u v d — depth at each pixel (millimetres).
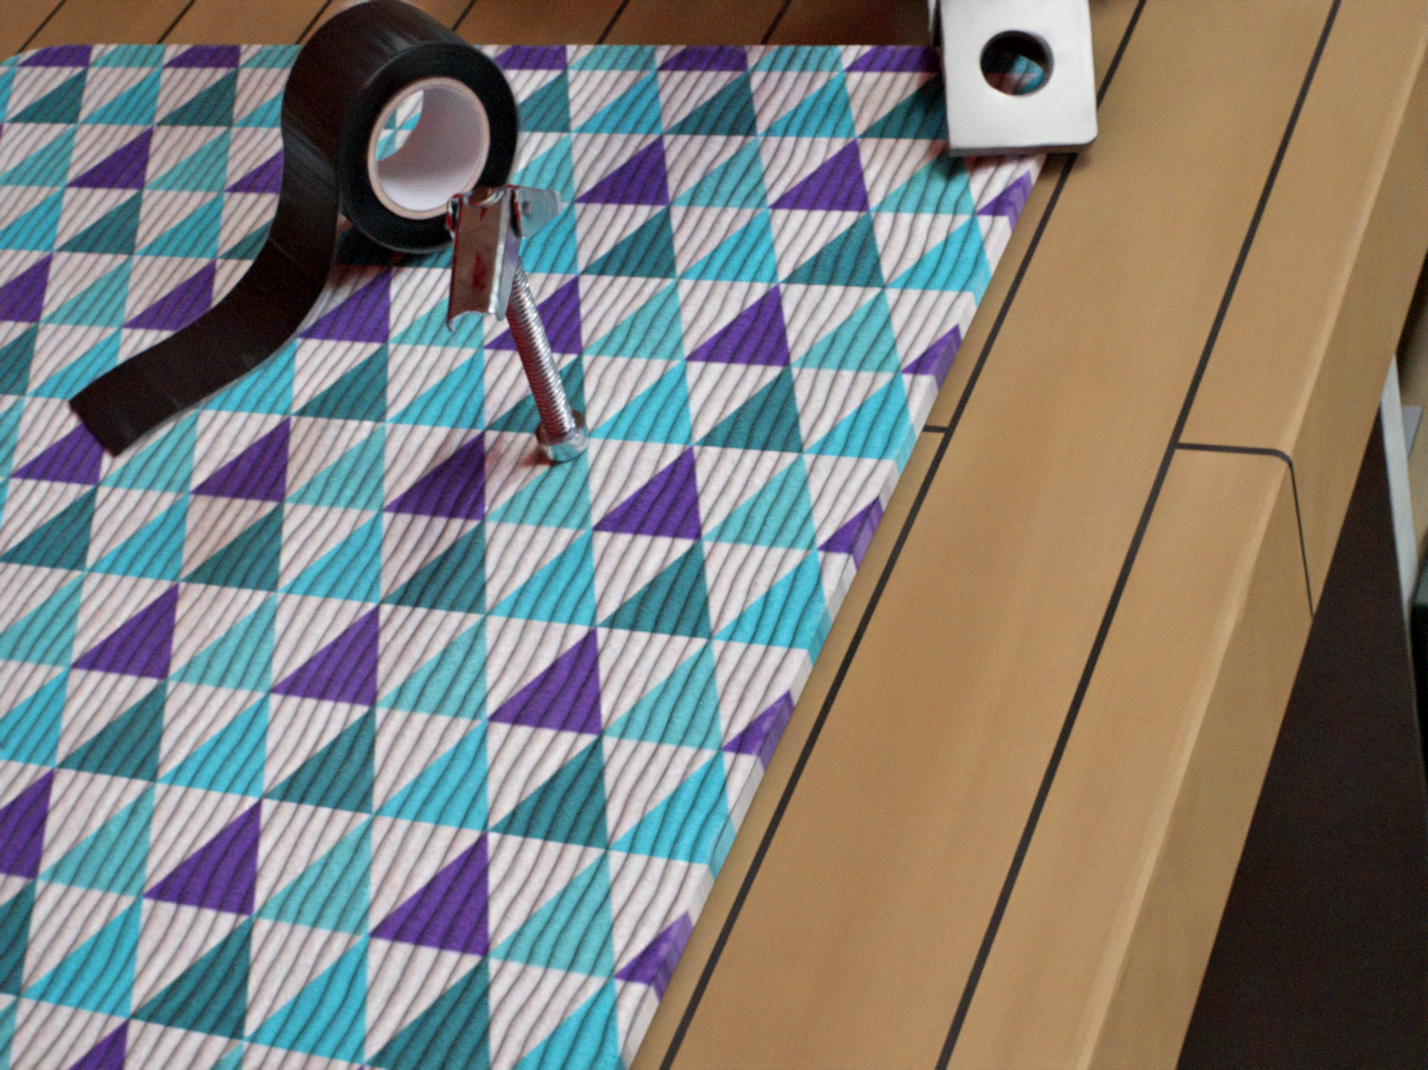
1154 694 445
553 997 426
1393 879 858
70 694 509
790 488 498
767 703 460
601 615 486
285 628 506
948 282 529
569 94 614
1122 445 490
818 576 479
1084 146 549
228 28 687
